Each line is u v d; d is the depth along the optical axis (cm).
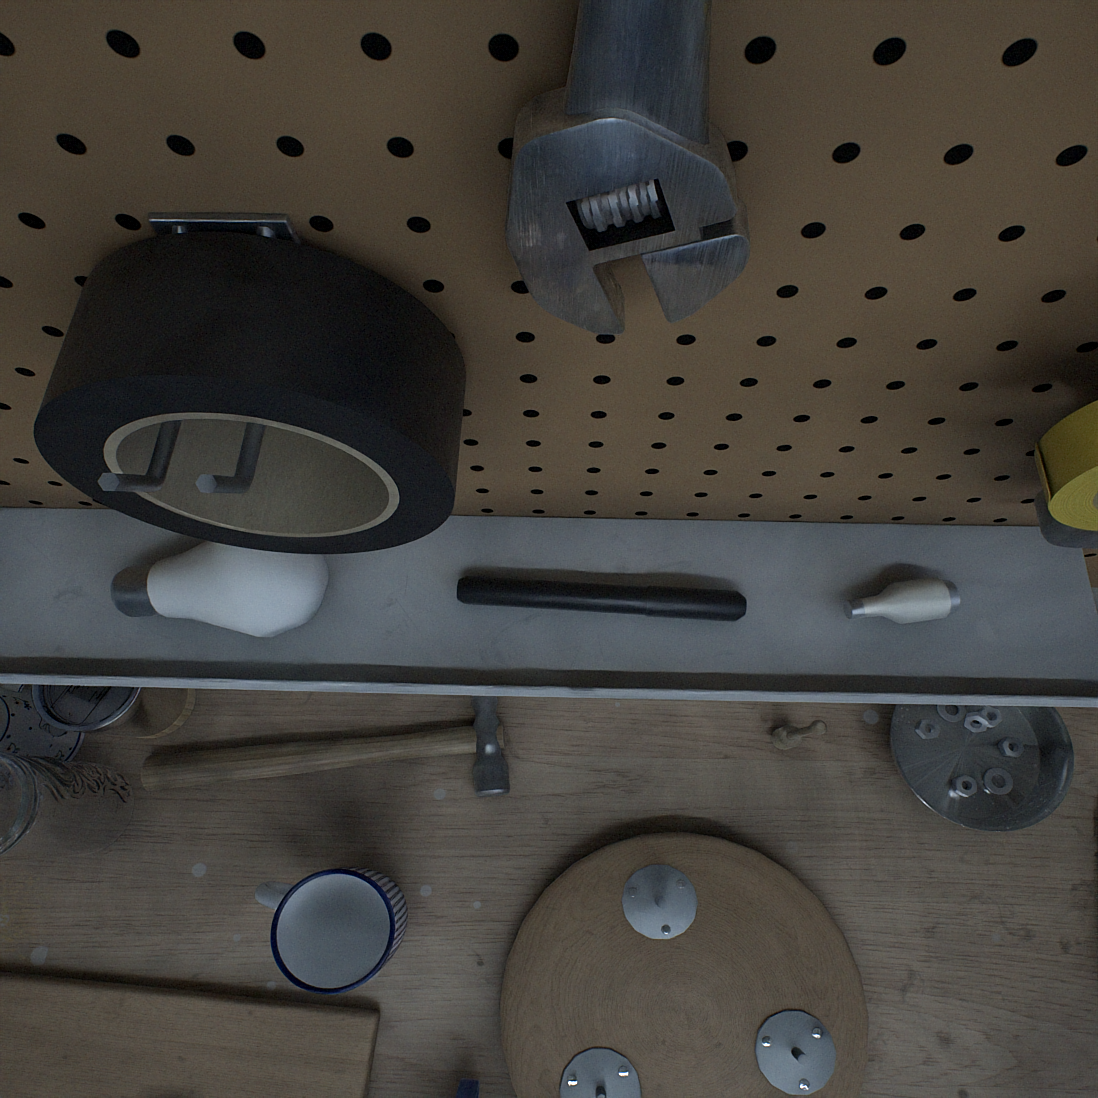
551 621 38.2
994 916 64.6
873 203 19.5
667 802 68.1
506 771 67.1
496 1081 60.6
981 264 21.5
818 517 39.5
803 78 16.2
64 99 17.1
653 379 27.6
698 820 67.5
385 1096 60.3
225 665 37.5
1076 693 36.7
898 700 36.3
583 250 17.9
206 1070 59.5
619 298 20.7
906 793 68.2
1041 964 63.3
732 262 18.2
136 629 38.2
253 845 67.0
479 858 66.5
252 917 65.0
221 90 16.8
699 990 60.2
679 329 24.7
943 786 67.2
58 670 37.5
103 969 63.6
